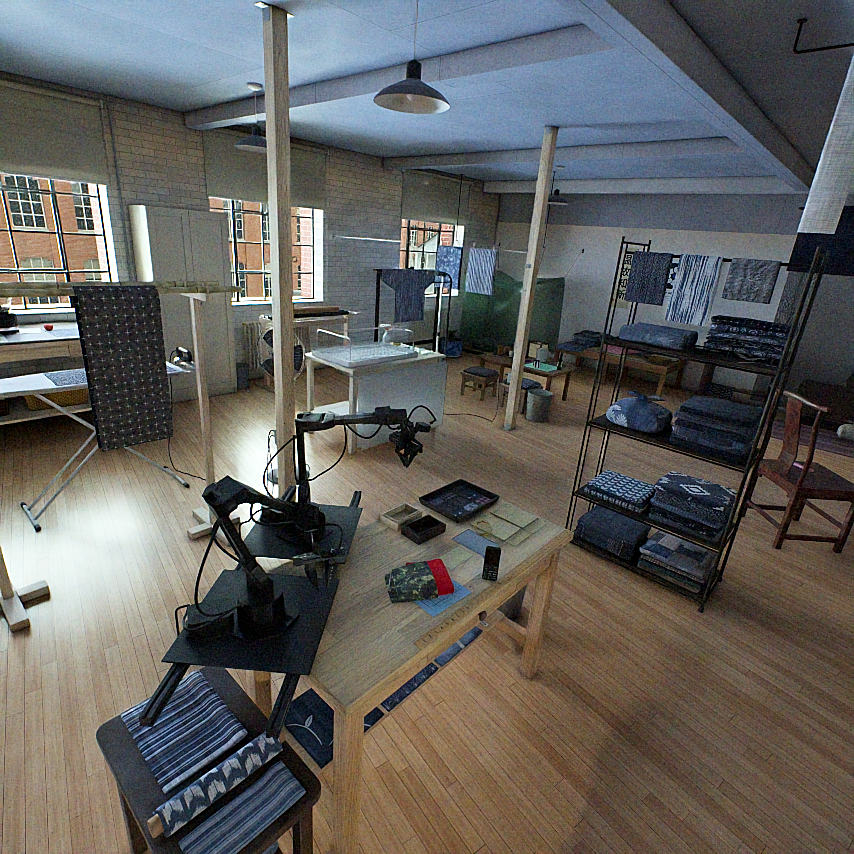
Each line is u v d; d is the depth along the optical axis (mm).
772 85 3007
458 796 1790
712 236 6989
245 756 1291
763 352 2516
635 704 2212
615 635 2604
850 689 2381
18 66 3855
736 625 2744
